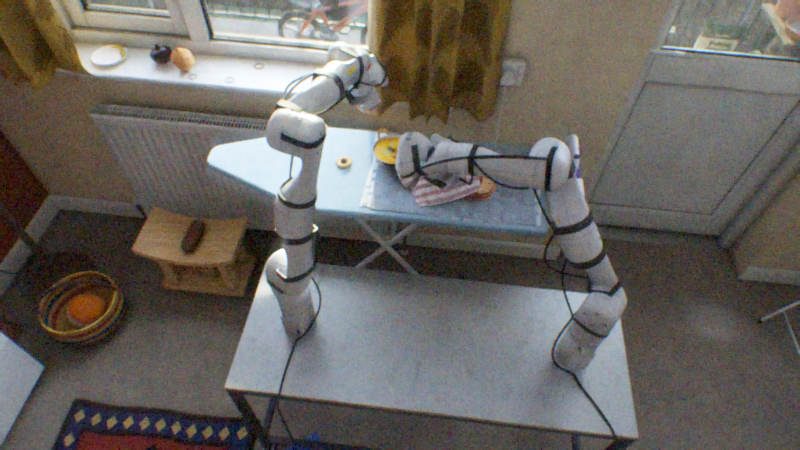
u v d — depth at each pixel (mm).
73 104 2127
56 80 2037
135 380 2159
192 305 2380
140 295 2401
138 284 2435
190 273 2442
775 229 2355
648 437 2101
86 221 2646
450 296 1656
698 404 2192
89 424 2036
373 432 2070
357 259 2570
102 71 1952
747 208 2508
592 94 1848
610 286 1304
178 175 2257
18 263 2447
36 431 2022
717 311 2471
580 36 1681
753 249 2498
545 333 1590
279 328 1565
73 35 2033
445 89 1774
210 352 2246
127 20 1982
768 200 2405
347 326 1578
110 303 2361
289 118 1030
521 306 1644
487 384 1485
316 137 1035
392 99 1896
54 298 2252
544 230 1602
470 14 1622
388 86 1832
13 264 2418
